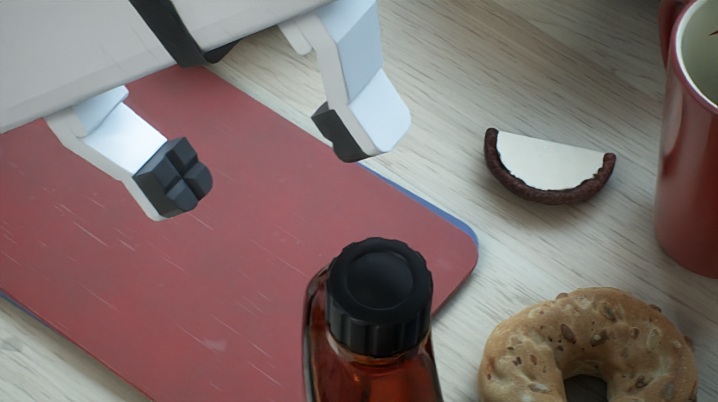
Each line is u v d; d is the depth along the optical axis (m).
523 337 0.767
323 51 0.481
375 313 0.552
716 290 0.812
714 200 0.762
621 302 0.774
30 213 0.820
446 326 0.799
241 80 0.874
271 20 0.473
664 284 0.813
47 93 0.536
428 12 0.900
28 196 0.825
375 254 0.565
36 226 0.816
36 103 0.542
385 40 0.889
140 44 0.503
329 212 0.822
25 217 0.818
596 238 0.826
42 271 0.802
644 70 0.882
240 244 0.812
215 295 0.797
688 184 0.766
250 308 0.794
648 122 0.864
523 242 0.825
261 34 0.890
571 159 0.835
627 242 0.825
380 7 0.901
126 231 0.815
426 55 0.884
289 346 0.783
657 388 0.753
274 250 0.811
